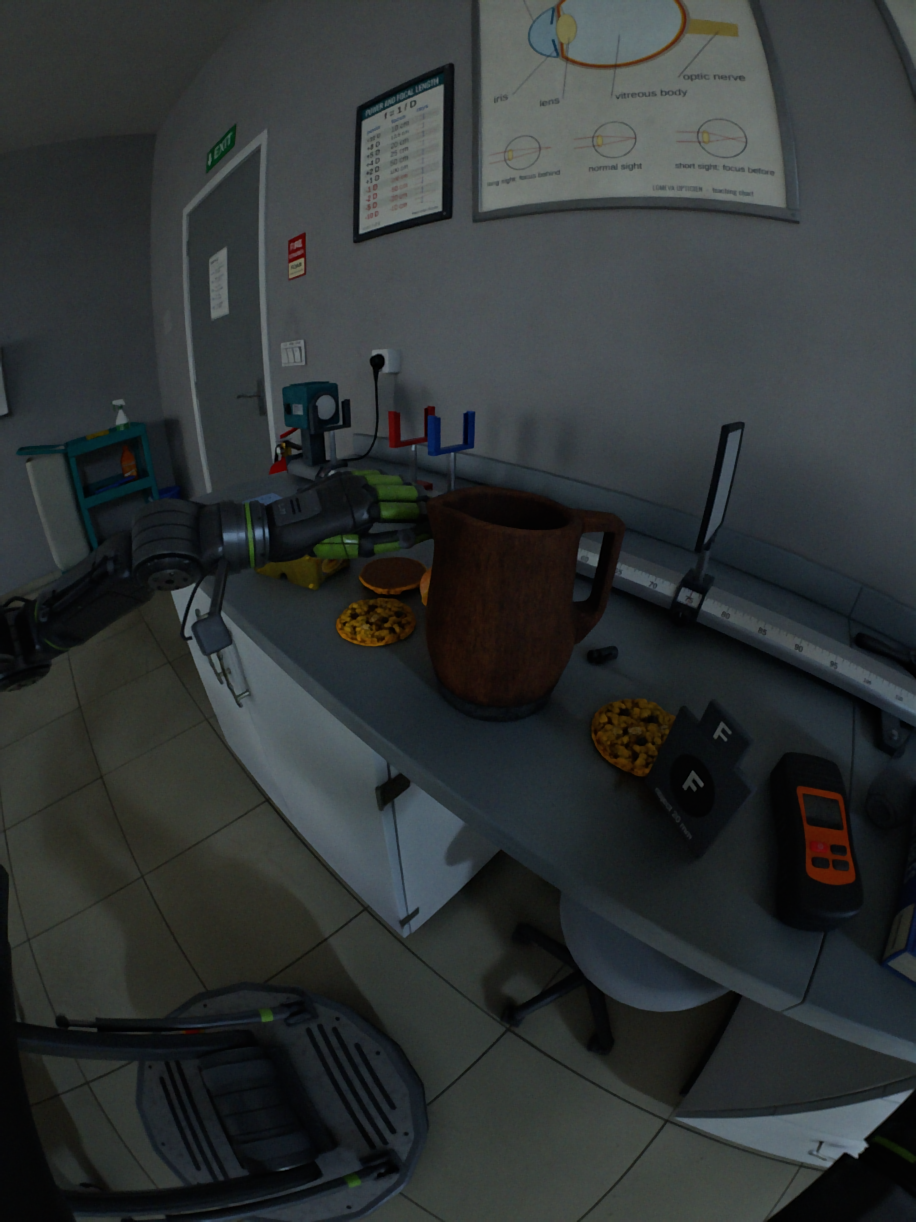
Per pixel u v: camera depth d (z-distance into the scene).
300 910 0.929
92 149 1.170
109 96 0.786
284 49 0.632
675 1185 0.258
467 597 0.321
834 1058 0.204
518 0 0.281
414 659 0.455
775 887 0.222
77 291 1.729
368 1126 0.371
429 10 0.377
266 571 0.603
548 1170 0.368
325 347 1.180
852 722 0.345
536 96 0.450
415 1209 0.295
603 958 0.413
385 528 0.750
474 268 0.763
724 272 0.469
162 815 1.117
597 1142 0.412
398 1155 0.326
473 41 0.406
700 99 0.293
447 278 0.815
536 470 0.869
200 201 1.336
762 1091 0.268
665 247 0.509
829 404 0.451
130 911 0.835
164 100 1.055
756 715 0.371
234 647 0.686
